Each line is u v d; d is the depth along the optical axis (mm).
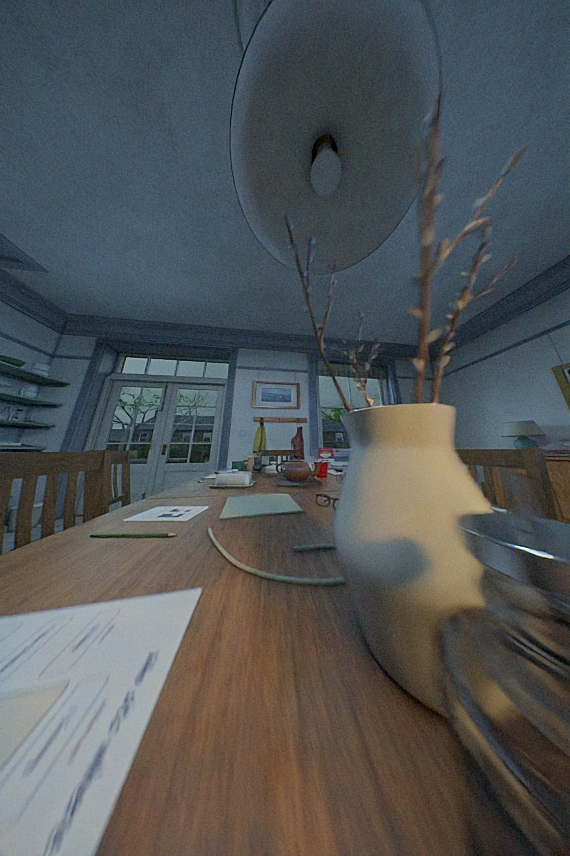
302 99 387
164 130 993
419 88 342
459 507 131
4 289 1904
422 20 274
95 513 700
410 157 426
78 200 1269
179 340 2688
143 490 2285
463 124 980
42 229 1434
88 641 156
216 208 1315
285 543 318
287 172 491
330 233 610
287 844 76
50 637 159
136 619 176
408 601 116
